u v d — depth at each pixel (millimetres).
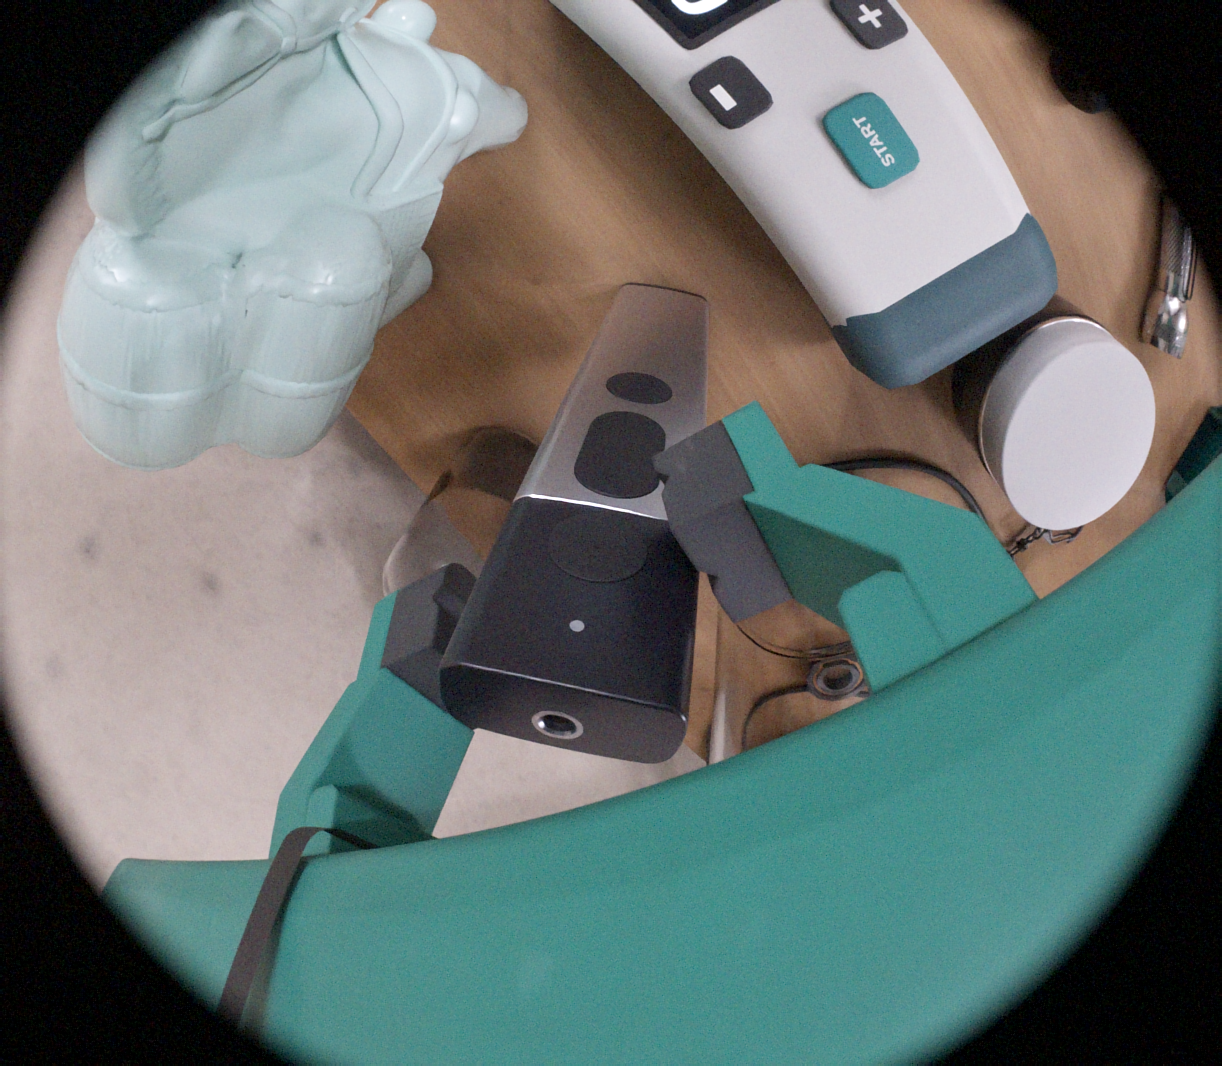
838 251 110
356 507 269
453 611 77
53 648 117
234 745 167
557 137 141
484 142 117
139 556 162
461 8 115
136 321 61
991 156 88
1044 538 185
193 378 74
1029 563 200
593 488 81
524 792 278
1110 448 121
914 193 98
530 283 170
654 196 148
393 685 69
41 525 125
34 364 131
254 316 77
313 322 83
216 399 83
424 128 87
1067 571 199
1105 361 107
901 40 77
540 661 57
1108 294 129
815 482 53
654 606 66
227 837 146
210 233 67
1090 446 123
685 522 59
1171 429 147
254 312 77
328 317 84
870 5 72
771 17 80
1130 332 133
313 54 57
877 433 181
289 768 183
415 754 70
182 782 142
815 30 80
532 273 168
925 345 116
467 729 78
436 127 90
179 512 184
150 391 70
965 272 105
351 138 77
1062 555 195
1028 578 205
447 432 207
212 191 63
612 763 347
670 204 149
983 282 104
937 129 87
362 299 87
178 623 168
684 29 85
